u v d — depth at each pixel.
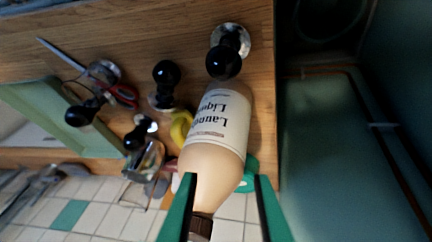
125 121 0.529
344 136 0.738
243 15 0.277
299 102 0.918
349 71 0.996
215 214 0.629
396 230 0.520
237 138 0.269
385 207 0.558
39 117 0.568
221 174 0.234
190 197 0.074
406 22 0.688
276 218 0.066
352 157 0.675
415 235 0.508
